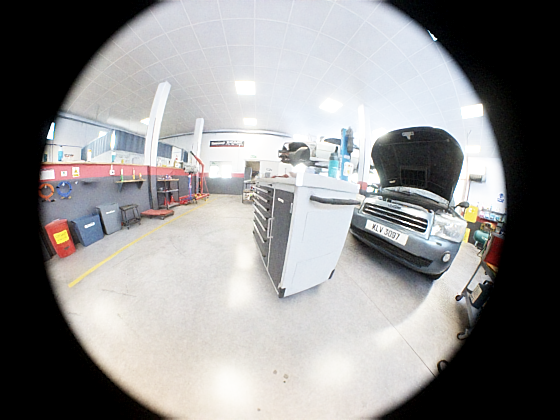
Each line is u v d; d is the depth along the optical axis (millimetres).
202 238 1524
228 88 2315
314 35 633
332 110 2992
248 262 1186
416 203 1047
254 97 2868
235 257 1240
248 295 768
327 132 4856
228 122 4671
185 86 1785
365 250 1457
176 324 376
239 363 272
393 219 833
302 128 4986
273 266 762
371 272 966
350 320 502
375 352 217
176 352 216
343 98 2223
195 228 1798
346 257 1320
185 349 256
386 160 1332
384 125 2598
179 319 418
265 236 949
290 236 541
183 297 592
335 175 577
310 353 336
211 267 1007
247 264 1151
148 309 364
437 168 566
